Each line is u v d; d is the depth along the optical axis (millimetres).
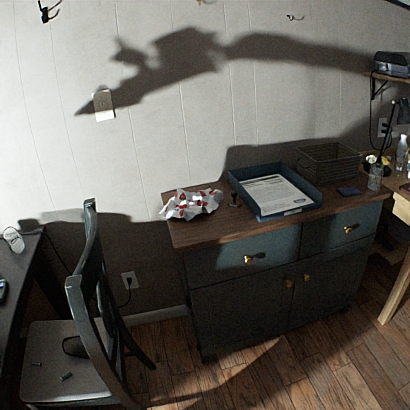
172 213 984
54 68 856
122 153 1085
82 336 559
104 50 881
